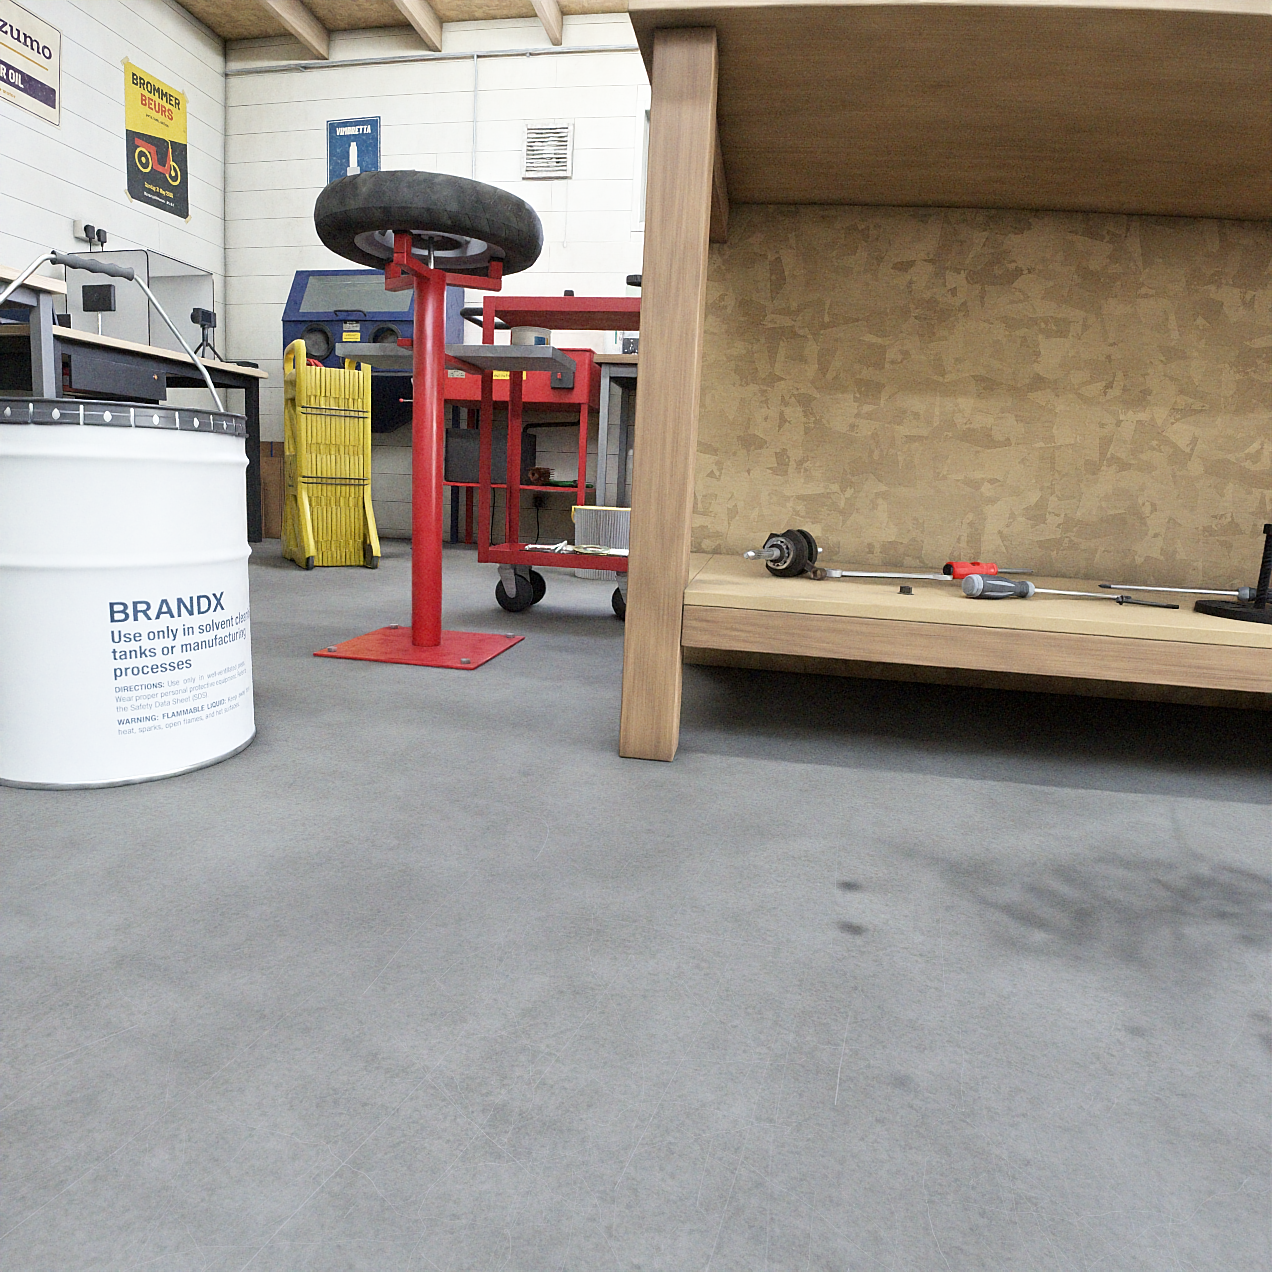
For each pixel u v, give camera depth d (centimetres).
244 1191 37.5
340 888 67.3
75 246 325.0
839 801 92.4
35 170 301.3
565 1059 48.5
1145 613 100.5
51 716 81.6
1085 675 93.1
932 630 95.1
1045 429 142.7
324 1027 50.0
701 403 151.9
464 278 152.1
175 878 67.0
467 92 384.5
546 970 57.5
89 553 80.0
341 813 82.2
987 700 142.8
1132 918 67.9
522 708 123.8
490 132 386.2
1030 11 79.4
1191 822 89.8
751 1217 37.9
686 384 94.4
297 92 397.7
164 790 85.1
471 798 88.1
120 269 90.2
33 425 76.2
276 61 396.6
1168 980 58.7
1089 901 70.8
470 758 100.6
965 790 97.6
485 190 133.4
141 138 352.7
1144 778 104.4
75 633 80.8
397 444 421.6
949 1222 37.8
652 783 95.4
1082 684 149.3
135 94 345.6
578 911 65.9
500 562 205.3
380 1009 52.1
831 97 102.0
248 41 397.0
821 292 144.9
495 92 382.4
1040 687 150.7
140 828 75.8
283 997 52.6
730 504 154.3
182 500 85.5
